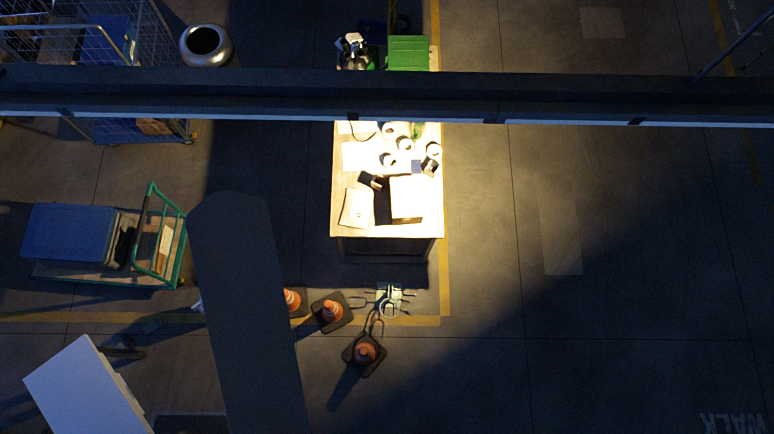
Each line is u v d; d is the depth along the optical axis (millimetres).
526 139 4442
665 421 3708
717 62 930
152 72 993
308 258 4057
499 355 3838
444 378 3777
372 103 1026
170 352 3801
